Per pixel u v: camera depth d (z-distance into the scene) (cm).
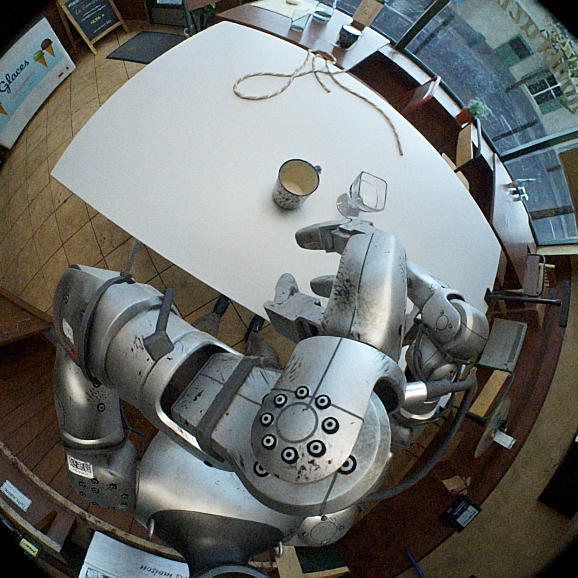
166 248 39.9
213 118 39.8
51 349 74.7
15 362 43.5
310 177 40.1
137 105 33.6
